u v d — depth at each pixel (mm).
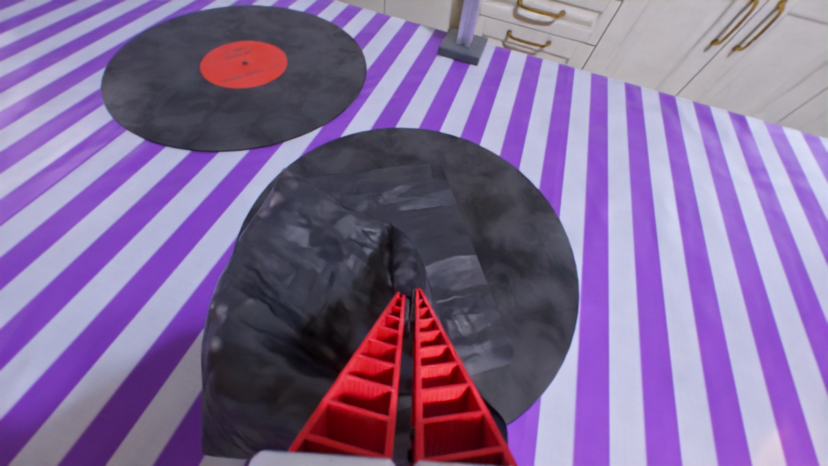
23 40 342
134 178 262
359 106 339
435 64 397
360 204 265
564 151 333
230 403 138
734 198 321
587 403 204
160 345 198
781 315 254
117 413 177
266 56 366
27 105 293
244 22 400
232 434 148
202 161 278
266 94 331
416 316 119
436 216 265
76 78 319
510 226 271
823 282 275
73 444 169
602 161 331
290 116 317
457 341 211
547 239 268
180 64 343
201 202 256
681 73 1067
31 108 291
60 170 259
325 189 270
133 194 254
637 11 969
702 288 260
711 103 1113
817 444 205
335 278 223
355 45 397
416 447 60
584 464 187
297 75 353
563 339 223
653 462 191
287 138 300
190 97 317
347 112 332
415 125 332
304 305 204
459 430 70
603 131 358
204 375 153
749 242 291
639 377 217
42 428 171
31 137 274
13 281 209
